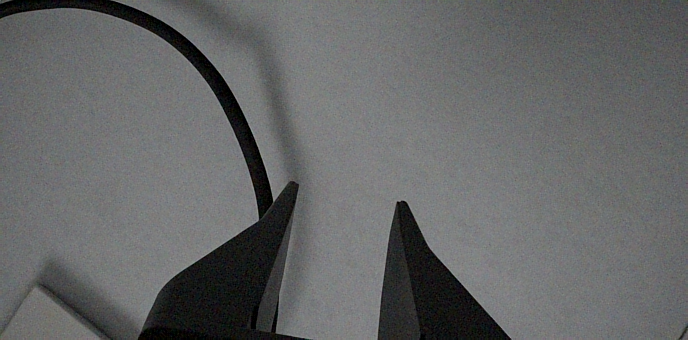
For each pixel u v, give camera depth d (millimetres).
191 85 418
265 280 197
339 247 386
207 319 177
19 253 405
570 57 397
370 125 400
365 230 387
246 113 410
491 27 406
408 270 214
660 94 387
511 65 400
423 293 203
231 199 399
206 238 395
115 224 403
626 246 370
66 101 425
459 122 395
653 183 376
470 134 393
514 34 404
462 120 395
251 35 421
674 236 368
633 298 363
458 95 399
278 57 416
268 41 419
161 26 409
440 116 397
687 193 372
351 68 409
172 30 408
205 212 399
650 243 369
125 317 390
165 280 392
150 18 412
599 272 368
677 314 358
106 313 391
